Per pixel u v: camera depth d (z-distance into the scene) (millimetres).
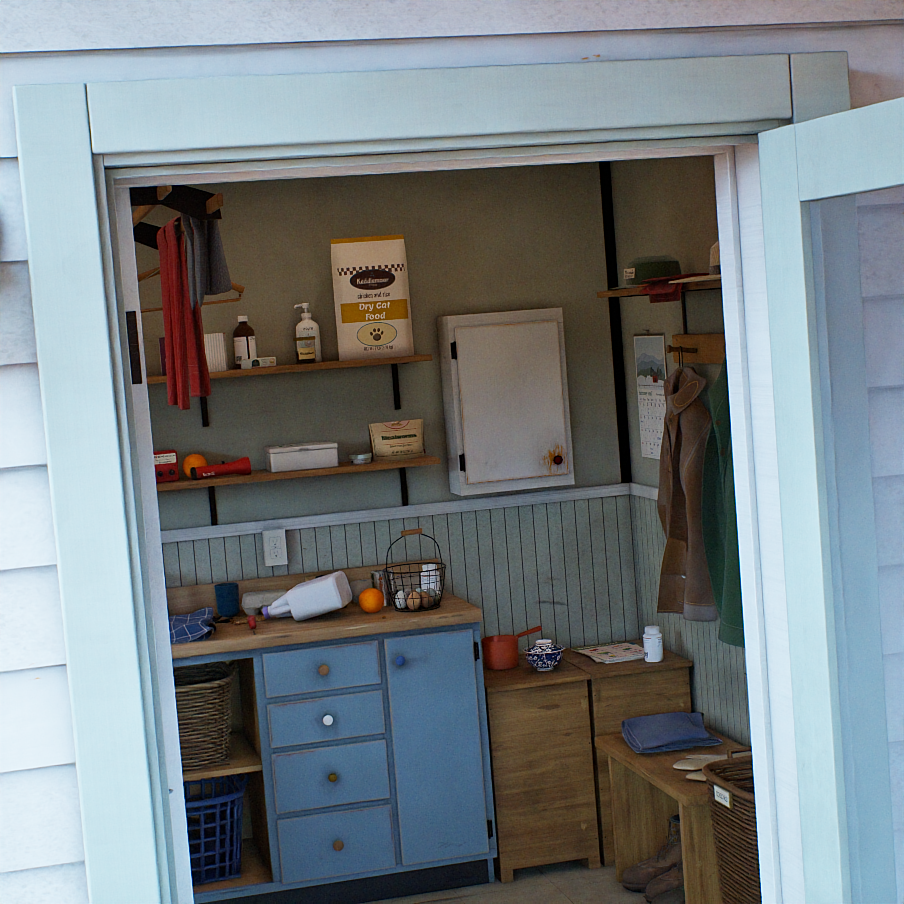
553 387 5892
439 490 5981
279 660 5338
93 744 1951
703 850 4935
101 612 1944
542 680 5583
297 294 5823
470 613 5458
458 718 5489
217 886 5385
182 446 5758
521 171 5989
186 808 5353
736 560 4951
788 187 2056
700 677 5675
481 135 2037
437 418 5965
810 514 2082
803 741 2150
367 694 5412
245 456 5811
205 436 5774
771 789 2324
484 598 6036
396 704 5437
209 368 5581
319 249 5832
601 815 5679
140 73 1992
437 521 5980
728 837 4617
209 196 3699
